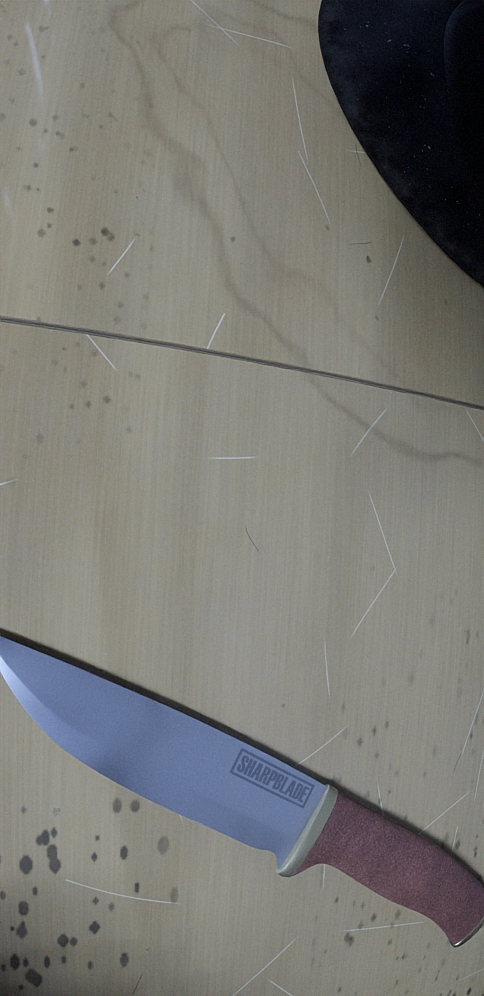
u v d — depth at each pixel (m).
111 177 0.249
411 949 0.292
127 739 0.236
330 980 0.272
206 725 0.249
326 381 0.282
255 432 0.268
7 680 0.221
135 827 0.241
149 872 0.242
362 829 0.271
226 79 0.271
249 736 0.261
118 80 0.251
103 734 0.232
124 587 0.245
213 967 0.250
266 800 0.256
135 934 0.238
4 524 0.229
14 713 0.226
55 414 0.237
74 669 0.230
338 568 0.280
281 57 0.283
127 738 0.236
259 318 0.271
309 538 0.276
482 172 0.278
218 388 0.263
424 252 0.309
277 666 0.267
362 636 0.284
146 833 0.243
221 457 0.262
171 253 0.257
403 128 0.283
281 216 0.278
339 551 0.281
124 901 0.237
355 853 0.268
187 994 0.245
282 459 0.272
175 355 0.256
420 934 0.294
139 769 0.237
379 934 0.284
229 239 0.268
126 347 0.249
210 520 0.259
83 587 0.239
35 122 0.237
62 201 0.241
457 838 0.304
